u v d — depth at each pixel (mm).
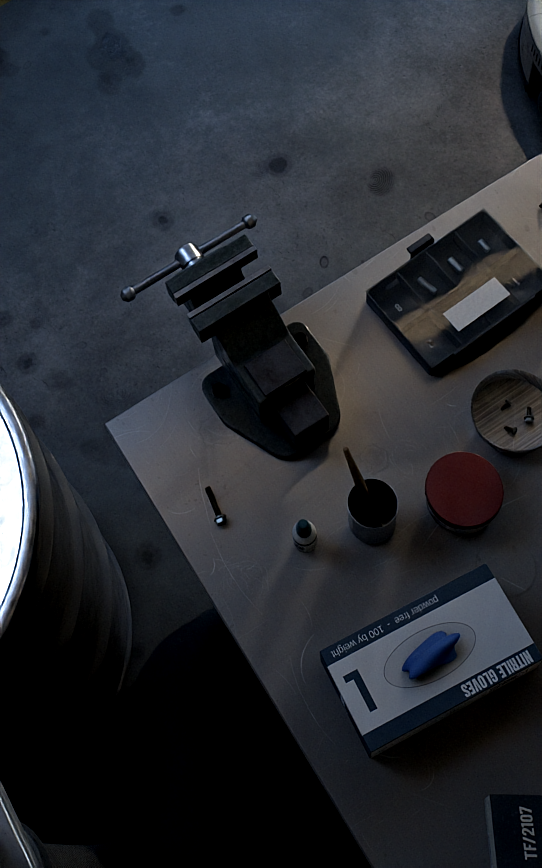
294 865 2229
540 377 1686
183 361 2718
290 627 1566
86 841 2286
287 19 3134
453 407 1679
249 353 1637
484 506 1558
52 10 3235
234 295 1625
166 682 2401
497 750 1473
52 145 3031
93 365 2738
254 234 2850
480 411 1659
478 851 1427
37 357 2763
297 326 1746
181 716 2369
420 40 3057
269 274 1634
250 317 1633
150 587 2492
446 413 1676
